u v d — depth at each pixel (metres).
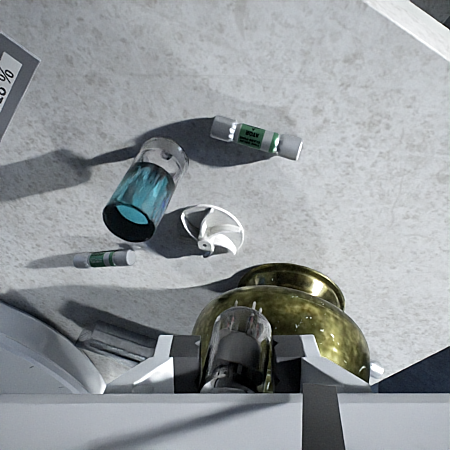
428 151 0.289
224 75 0.286
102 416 0.122
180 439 0.114
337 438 0.106
